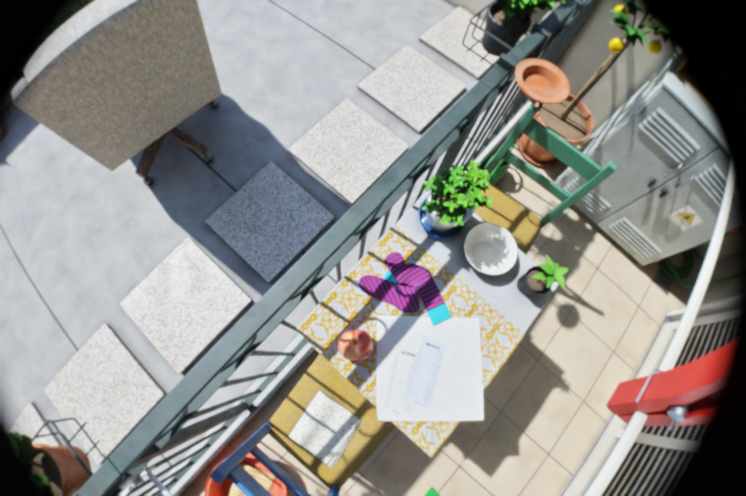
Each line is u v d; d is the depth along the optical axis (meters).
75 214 1.821
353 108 2.016
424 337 0.988
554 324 1.734
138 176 1.893
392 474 1.526
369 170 1.907
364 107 2.056
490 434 1.583
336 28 2.233
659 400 0.077
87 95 1.059
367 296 1.017
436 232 1.073
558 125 1.750
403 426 0.923
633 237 1.693
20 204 1.829
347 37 2.211
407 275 1.026
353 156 1.928
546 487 1.518
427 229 1.074
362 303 1.011
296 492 0.935
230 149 1.952
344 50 2.178
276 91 2.072
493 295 1.030
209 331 1.647
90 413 1.517
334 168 1.904
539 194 1.934
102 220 1.815
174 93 1.418
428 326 0.998
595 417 1.610
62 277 1.721
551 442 1.576
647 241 1.636
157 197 1.860
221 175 1.906
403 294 1.011
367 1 2.319
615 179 1.540
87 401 1.531
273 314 0.670
